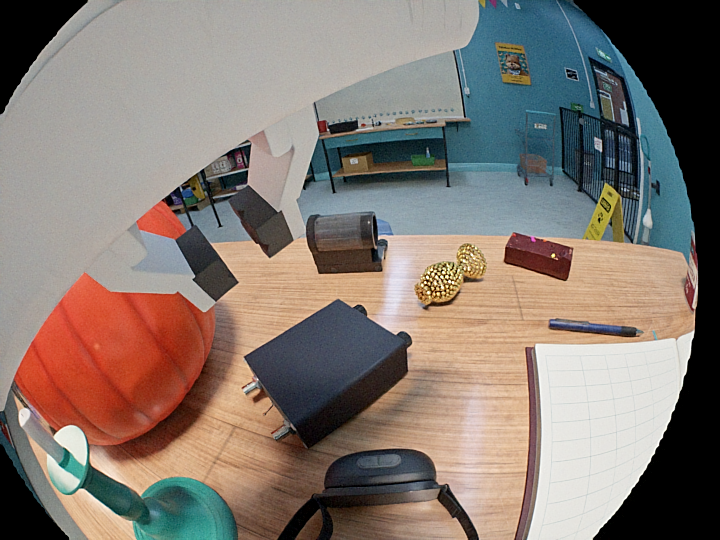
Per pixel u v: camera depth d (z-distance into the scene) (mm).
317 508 154
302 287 393
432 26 53
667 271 209
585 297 252
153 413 191
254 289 414
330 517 147
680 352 98
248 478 186
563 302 259
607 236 1807
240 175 5106
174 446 216
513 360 224
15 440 922
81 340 138
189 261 77
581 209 2294
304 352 235
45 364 118
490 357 235
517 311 270
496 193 2945
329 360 223
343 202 3517
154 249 70
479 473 154
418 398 222
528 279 305
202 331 242
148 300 181
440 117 3538
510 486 137
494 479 146
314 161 4525
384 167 3690
